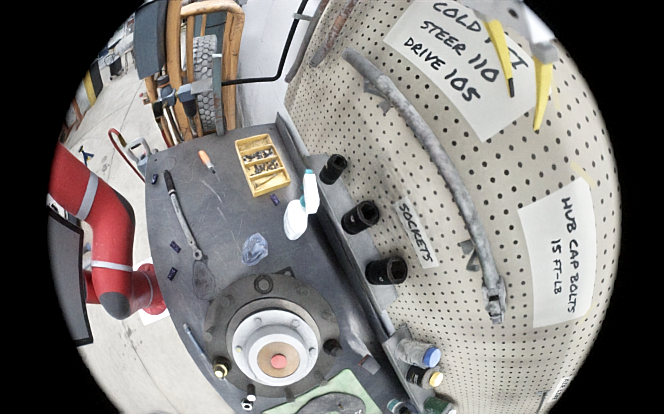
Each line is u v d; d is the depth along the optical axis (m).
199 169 0.517
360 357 0.531
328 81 0.366
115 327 0.417
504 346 0.169
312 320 0.359
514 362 0.135
